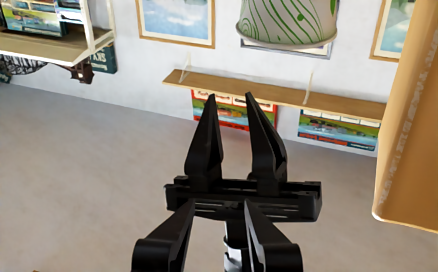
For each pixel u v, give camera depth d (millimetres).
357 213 2310
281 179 368
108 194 2452
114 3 2802
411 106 275
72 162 2706
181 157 2743
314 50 2472
